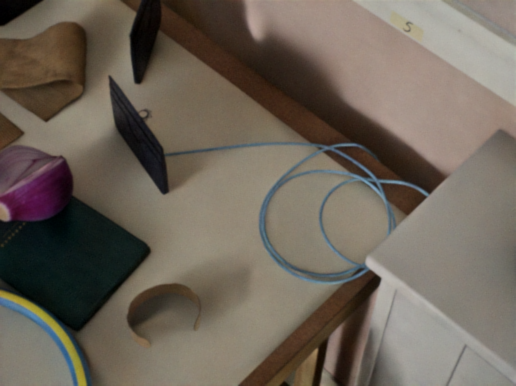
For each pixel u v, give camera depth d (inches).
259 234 32.67
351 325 49.52
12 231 32.07
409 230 28.65
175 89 36.46
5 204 30.19
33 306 30.17
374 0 30.59
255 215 33.13
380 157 37.61
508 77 28.34
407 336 30.45
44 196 30.52
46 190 30.47
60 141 34.84
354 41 34.15
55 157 32.47
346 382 54.93
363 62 34.53
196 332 30.39
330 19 34.38
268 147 34.92
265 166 34.40
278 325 30.62
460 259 28.09
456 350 28.64
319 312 30.95
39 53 36.79
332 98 37.51
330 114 38.34
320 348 45.94
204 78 36.82
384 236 32.74
